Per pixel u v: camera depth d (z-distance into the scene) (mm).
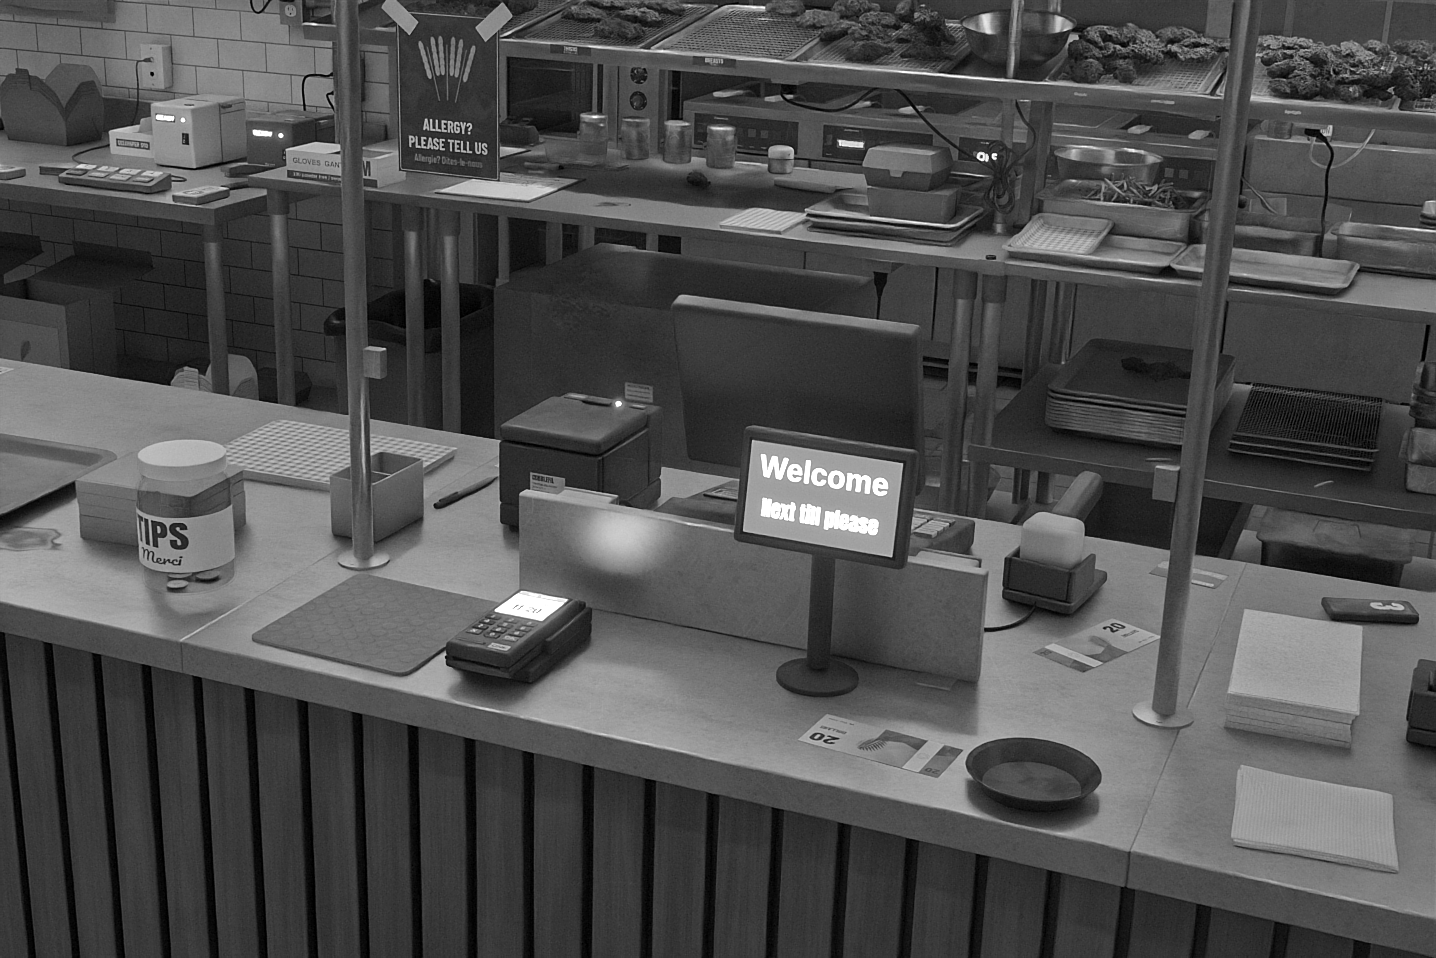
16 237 5373
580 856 2008
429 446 2734
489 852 2053
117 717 2206
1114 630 2213
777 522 1997
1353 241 3758
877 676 2074
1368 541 4144
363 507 2309
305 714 2114
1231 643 2190
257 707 2119
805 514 1985
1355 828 1776
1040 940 1827
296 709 2099
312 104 5124
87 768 2248
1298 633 2115
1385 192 5759
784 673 2053
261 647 2093
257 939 2225
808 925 1923
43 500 2510
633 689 2023
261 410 2916
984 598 2037
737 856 1931
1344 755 1930
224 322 4561
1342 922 1677
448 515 2506
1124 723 1983
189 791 2196
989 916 1839
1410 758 1928
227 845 2198
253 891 2204
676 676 2057
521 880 2048
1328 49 3910
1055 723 1978
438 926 2111
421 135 2134
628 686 2029
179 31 5219
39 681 2237
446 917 2103
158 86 5245
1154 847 1742
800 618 2122
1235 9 1764
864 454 1953
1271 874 1703
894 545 1953
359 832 2125
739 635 2159
